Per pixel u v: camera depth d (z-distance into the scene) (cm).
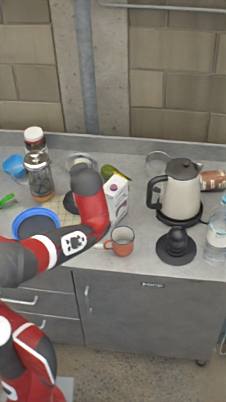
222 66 194.4
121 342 222.3
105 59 200.5
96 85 211.2
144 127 225.4
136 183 200.5
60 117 228.0
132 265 174.6
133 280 180.0
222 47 187.8
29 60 206.1
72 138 209.5
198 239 180.8
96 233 135.5
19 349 115.1
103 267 174.5
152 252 177.9
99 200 140.9
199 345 213.8
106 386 234.3
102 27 189.3
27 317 217.1
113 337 219.4
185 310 191.5
